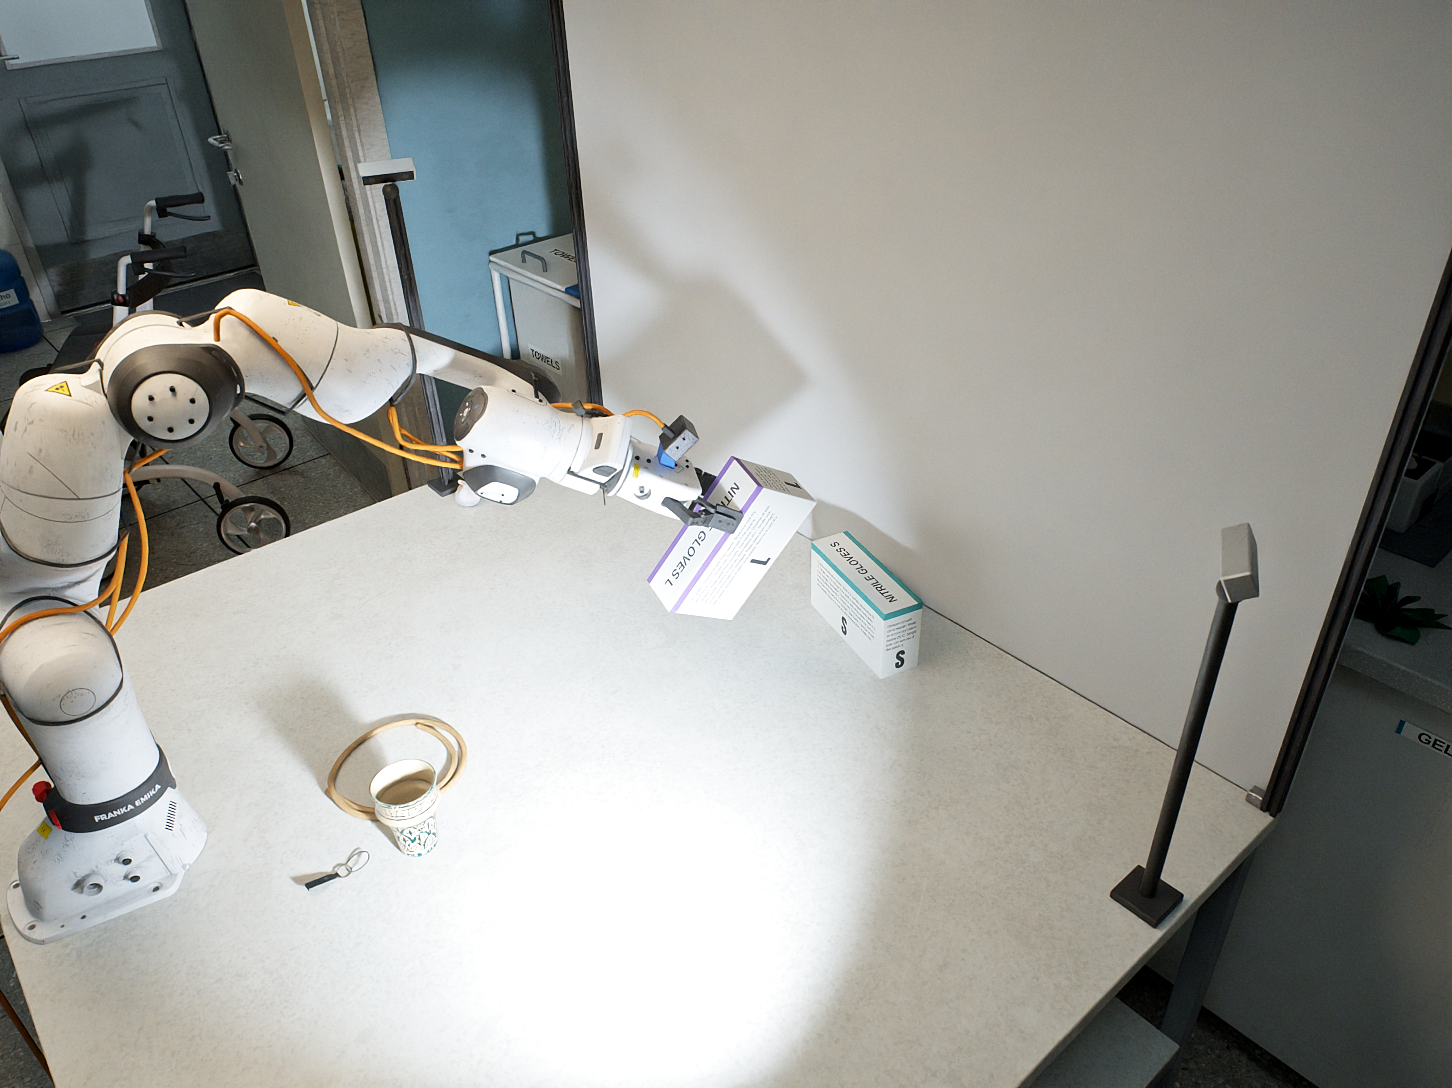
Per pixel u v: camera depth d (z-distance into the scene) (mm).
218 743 1527
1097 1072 1583
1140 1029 1638
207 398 1069
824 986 1180
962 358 1497
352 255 2858
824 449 1802
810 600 1774
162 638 1735
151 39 4759
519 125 2891
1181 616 1378
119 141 4827
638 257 2009
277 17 2578
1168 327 1242
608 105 1904
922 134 1406
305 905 1289
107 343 1120
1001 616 1629
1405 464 1095
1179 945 1801
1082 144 1238
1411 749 1364
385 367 1213
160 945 1247
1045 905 1261
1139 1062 1594
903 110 1415
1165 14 1113
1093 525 1431
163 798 1306
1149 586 1399
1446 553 1495
